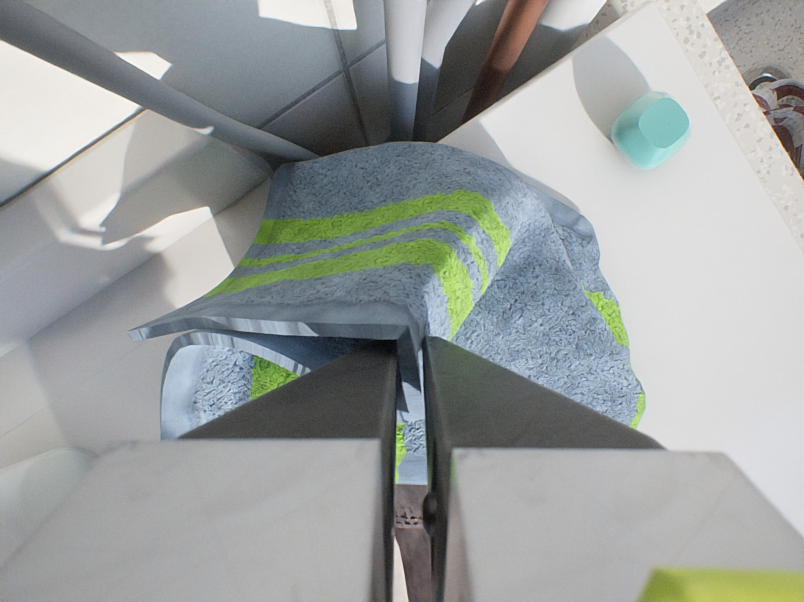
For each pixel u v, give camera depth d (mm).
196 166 152
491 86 222
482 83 225
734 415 208
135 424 209
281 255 169
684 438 209
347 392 64
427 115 268
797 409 207
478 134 199
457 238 122
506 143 200
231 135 129
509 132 199
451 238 120
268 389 130
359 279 110
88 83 122
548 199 197
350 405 59
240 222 203
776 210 202
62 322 207
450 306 110
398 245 123
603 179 201
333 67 190
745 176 200
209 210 194
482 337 161
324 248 158
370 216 162
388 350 87
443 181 154
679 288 204
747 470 209
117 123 143
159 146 142
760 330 205
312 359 107
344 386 66
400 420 95
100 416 209
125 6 108
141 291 205
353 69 202
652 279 204
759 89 472
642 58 197
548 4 192
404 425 137
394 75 162
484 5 224
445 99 328
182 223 190
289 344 109
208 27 129
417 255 110
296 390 65
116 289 205
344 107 234
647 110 180
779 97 504
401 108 193
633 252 203
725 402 207
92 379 208
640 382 192
